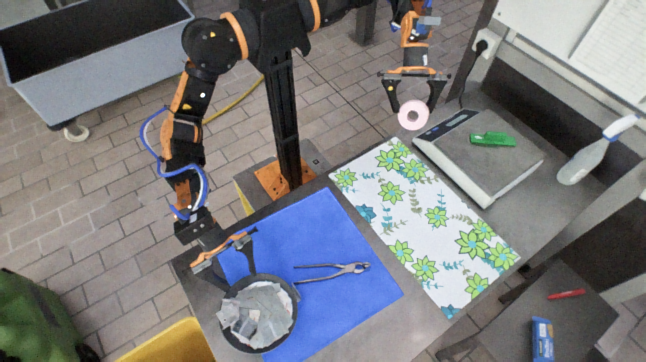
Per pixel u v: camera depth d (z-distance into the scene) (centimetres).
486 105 125.5
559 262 121.0
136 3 223.5
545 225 99.1
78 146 208.8
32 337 119.1
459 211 101.3
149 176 197.2
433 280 90.0
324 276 90.4
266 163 144.6
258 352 75.9
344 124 220.2
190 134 81.9
